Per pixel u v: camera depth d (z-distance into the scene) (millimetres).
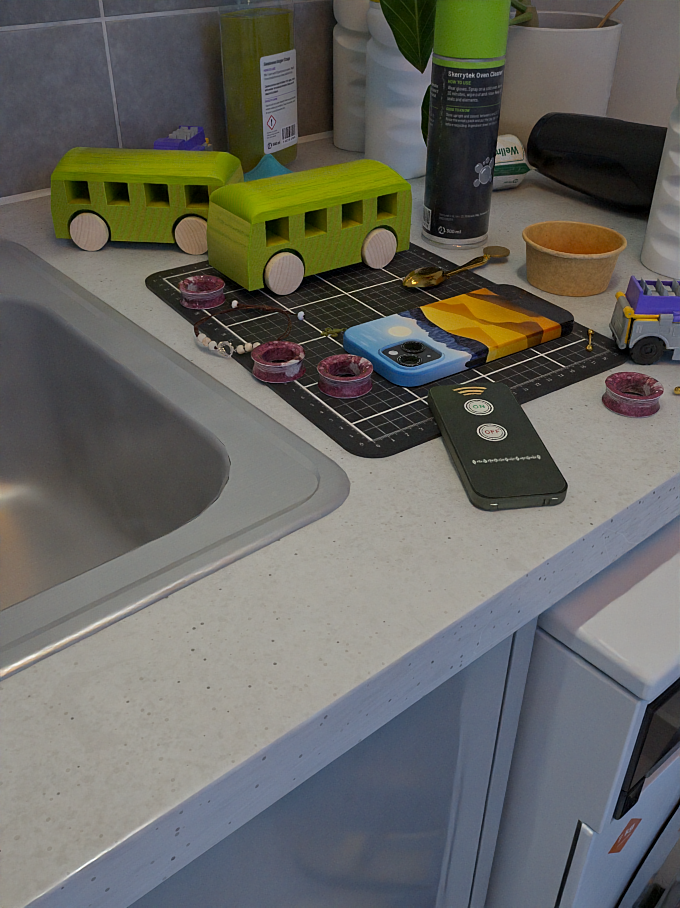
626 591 476
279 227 614
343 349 555
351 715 336
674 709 474
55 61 778
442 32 629
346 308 607
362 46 897
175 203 676
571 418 492
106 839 277
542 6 1040
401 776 438
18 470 704
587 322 597
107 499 642
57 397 649
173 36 839
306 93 968
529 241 629
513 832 574
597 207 802
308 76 959
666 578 485
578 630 453
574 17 963
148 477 560
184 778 295
